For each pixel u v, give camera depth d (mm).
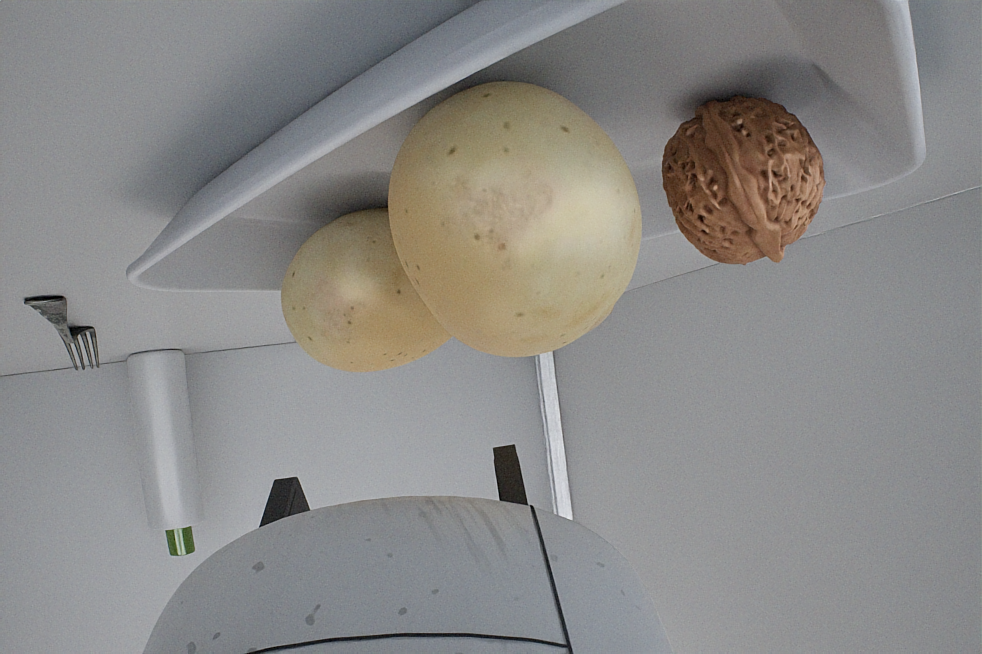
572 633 60
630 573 77
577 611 63
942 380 307
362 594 61
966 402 293
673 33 110
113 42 88
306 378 721
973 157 217
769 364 445
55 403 616
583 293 116
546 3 66
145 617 633
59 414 617
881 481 354
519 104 109
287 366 714
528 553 69
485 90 113
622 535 685
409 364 766
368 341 186
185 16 87
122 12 81
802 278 404
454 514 74
